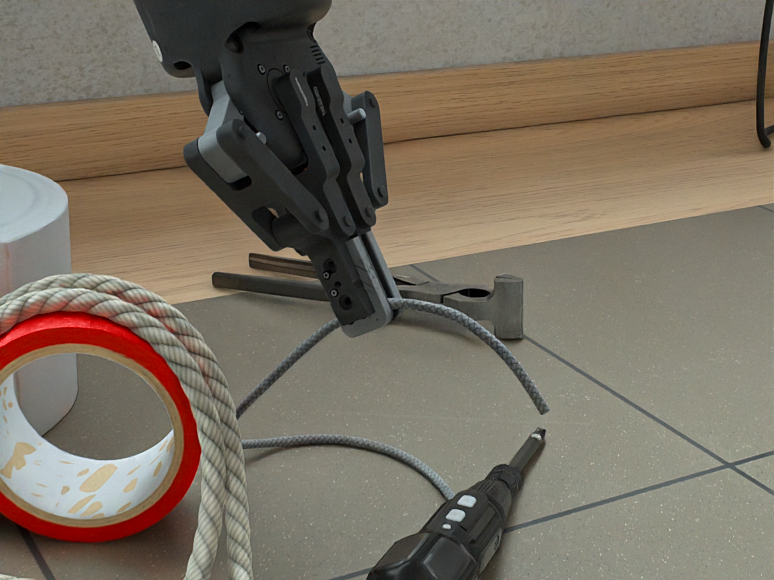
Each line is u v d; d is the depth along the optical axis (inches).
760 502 23.81
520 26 47.87
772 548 22.40
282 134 20.16
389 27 45.17
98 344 20.50
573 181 42.31
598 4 49.30
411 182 41.59
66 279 21.33
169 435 23.17
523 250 35.96
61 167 40.21
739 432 26.35
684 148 46.57
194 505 23.04
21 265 23.61
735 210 39.98
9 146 39.19
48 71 39.80
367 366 28.64
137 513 21.65
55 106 39.53
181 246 35.37
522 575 21.38
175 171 41.81
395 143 45.86
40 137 39.56
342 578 21.13
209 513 20.24
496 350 20.72
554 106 48.91
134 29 40.69
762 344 30.51
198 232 36.47
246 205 19.76
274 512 22.92
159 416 26.12
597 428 26.29
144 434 25.40
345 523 22.66
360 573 21.27
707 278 34.43
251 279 32.08
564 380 28.33
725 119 50.78
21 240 23.48
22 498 21.47
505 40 47.76
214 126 19.34
